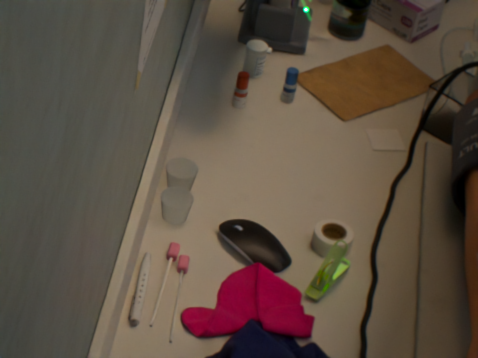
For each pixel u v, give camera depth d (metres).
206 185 1.985
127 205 1.744
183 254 1.870
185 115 2.110
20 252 0.989
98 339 1.613
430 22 2.313
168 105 1.973
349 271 1.868
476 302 1.689
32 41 0.876
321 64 2.241
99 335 1.618
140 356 1.721
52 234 1.132
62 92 1.038
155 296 1.805
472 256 1.737
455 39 2.325
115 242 1.682
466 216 1.809
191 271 1.846
